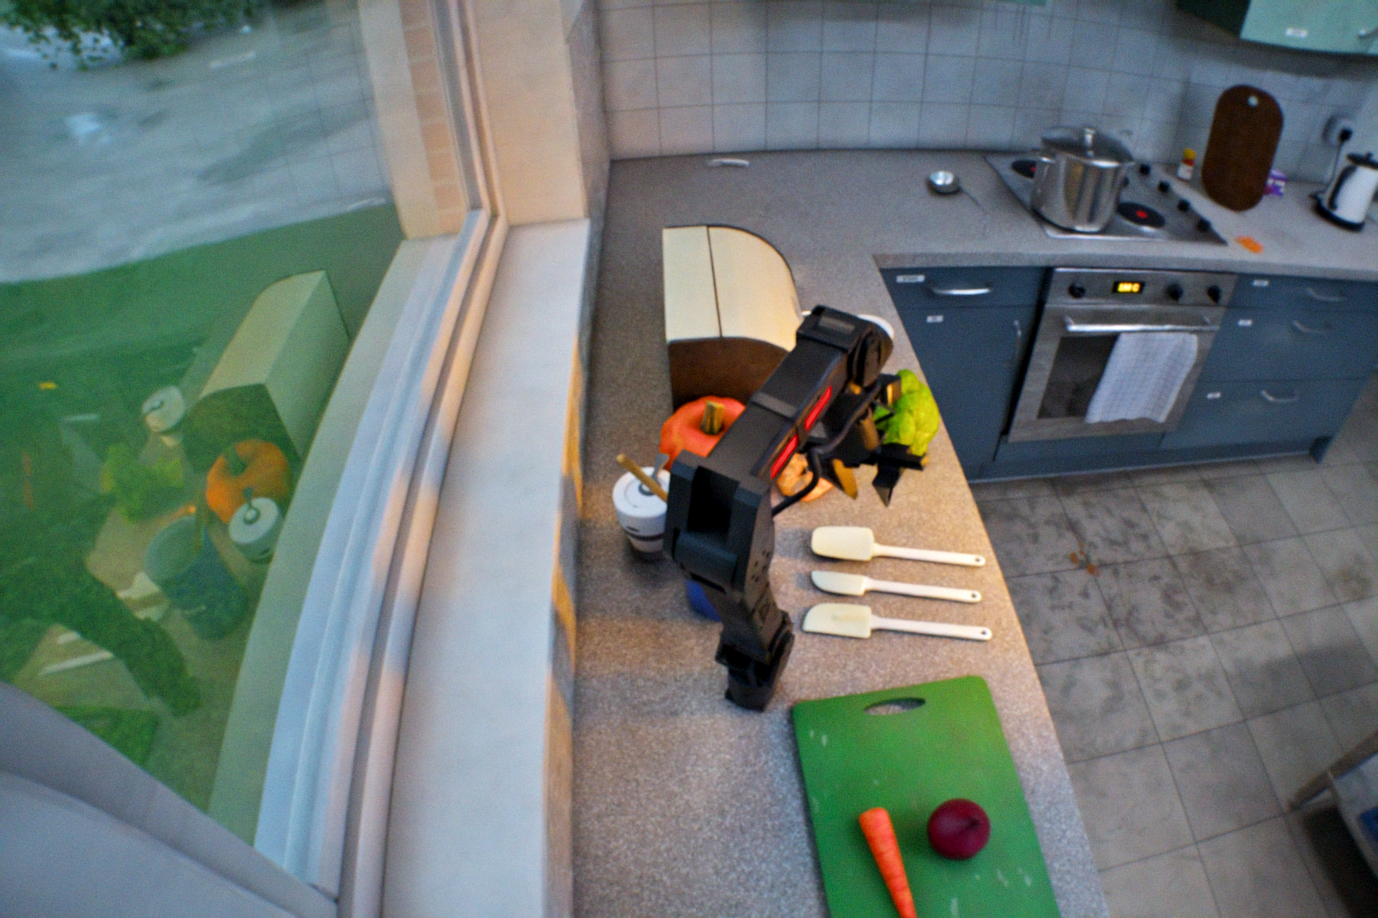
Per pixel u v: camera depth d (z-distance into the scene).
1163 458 2.516
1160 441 2.361
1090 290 1.862
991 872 0.808
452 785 0.727
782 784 0.908
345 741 0.667
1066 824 0.852
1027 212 1.920
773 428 0.689
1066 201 1.796
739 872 0.831
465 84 1.218
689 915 0.794
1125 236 1.843
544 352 1.217
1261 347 2.096
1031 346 2.027
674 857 0.844
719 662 0.954
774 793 0.900
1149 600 2.157
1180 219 1.941
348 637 0.738
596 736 0.953
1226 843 1.612
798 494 0.763
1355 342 2.106
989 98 2.082
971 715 0.954
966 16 1.896
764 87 2.024
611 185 2.020
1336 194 1.957
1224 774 1.747
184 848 0.385
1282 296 1.956
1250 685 1.927
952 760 0.912
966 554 1.139
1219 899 1.514
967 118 2.127
